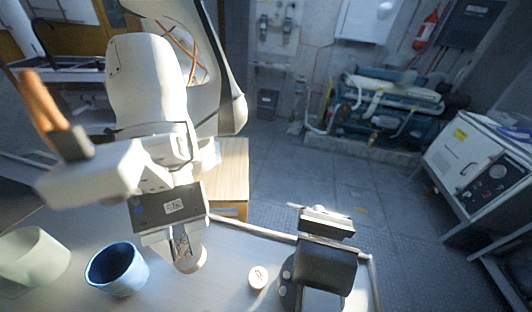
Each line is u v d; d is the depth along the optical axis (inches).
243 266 15.40
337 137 85.70
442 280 47.22
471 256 51.53
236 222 18.05
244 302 13.40
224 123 11.65
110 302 12.46
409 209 66.18
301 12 82.17
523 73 59.09
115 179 3.29
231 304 13.21
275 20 82.13
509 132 49.47
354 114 81.69
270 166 77.70
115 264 13.32
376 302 13.89
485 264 47.50
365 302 14.09
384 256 51.26
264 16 82.10
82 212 17.54
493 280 48.19
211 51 11.04
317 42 88.49
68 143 3.21
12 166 21.05
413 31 77.31
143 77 7.43
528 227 40.55
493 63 70.33
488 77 71.36
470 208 49.08
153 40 8.11
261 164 78.13
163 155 5.82
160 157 5.82
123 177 3.33
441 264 50.70
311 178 74.37
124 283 11.49
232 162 30.08
